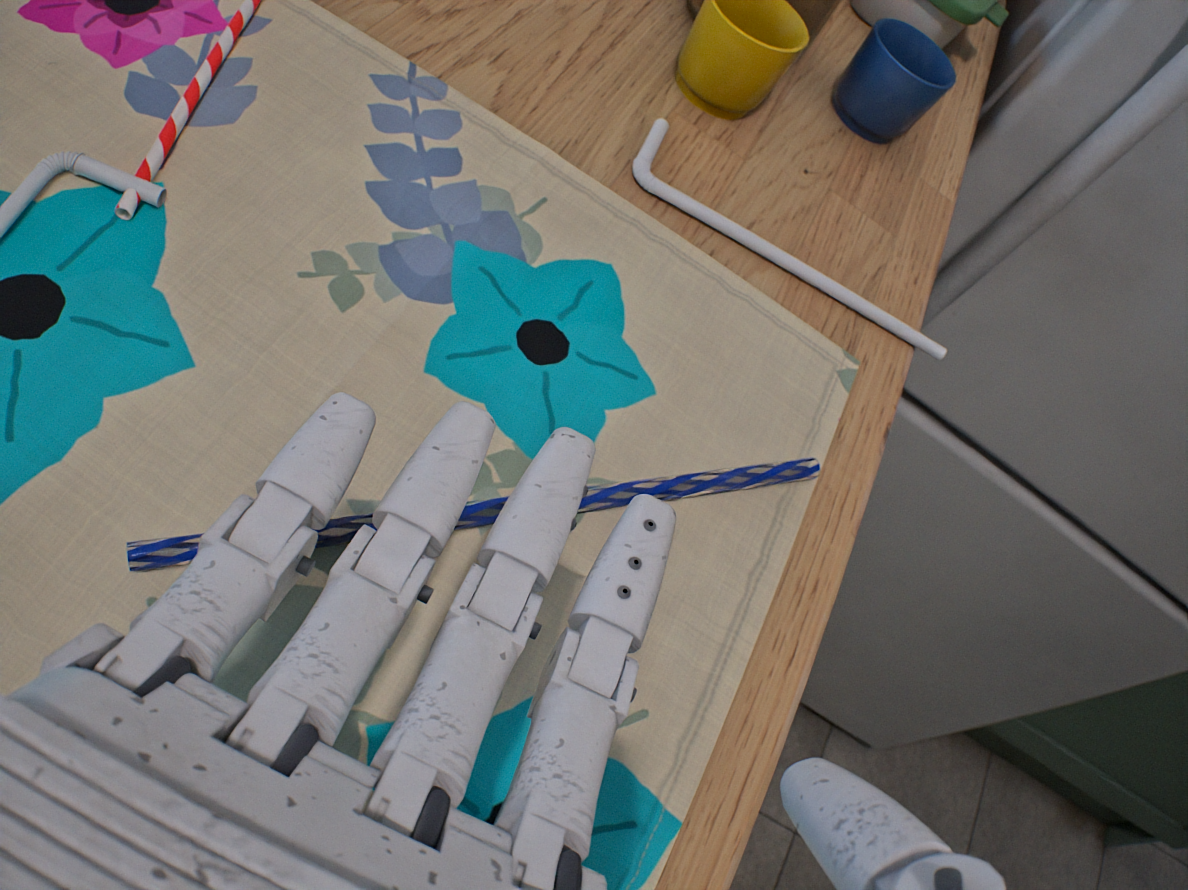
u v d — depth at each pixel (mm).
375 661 126
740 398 314
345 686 117
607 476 279
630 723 244
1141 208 495
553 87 358
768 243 350
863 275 376
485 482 262
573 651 140
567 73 366
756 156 387
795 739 1270
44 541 206
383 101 318
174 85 287
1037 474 705
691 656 260
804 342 340
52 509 211
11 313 229
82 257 245
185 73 291
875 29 394
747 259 352
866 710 1174
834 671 1129
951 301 554
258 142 288
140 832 67
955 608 902
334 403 148
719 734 253
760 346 330
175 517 223
